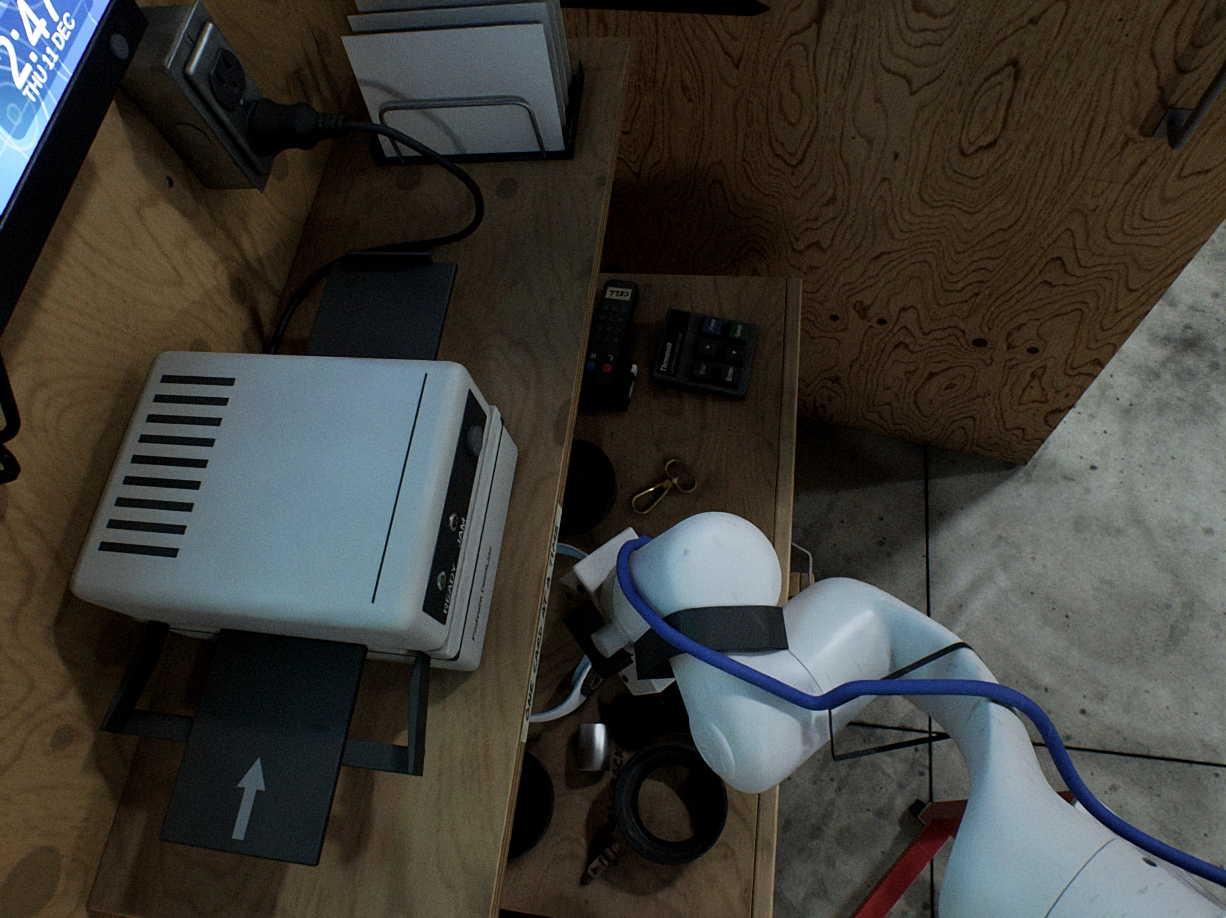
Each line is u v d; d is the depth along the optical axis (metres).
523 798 0.822
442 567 0.434
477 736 0.499
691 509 0.915
